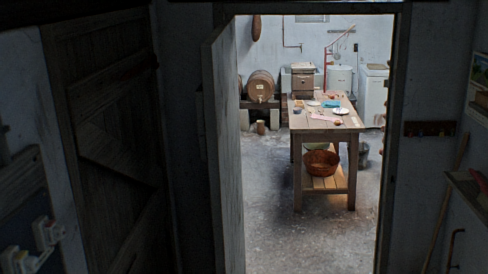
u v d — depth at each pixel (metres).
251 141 4.928
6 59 0.735
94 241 1.121
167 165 1.797
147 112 1.591
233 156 1.406
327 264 2.798
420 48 1.737
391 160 1.907
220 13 1.661
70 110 0.969
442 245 2.072
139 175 1.436
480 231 1.685
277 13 1.722
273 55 5.542
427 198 1.981
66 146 0.941
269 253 2.912
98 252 1.145
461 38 1.730
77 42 1.037
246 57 5.537
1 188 0.687
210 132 0.946
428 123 1.833
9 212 0.707
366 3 1.670
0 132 0.684
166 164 1.786
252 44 5.483
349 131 3.152
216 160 0.970
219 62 1.030
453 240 1.835
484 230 1.652
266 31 5.432
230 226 1.237
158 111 1.671
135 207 1.445
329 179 3.522
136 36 1.475
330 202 3.578
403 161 1.912
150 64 1.557
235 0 1.650
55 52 0.898
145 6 1.520
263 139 4.991
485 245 1.646
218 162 0.973
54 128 0.891
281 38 5.470
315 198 3.643
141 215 1.479
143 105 1.545
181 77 1.741
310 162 3.792
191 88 1.757
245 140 4.959
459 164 1.804
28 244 0.742
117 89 1.243
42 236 0.759
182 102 1.776
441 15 1.694
